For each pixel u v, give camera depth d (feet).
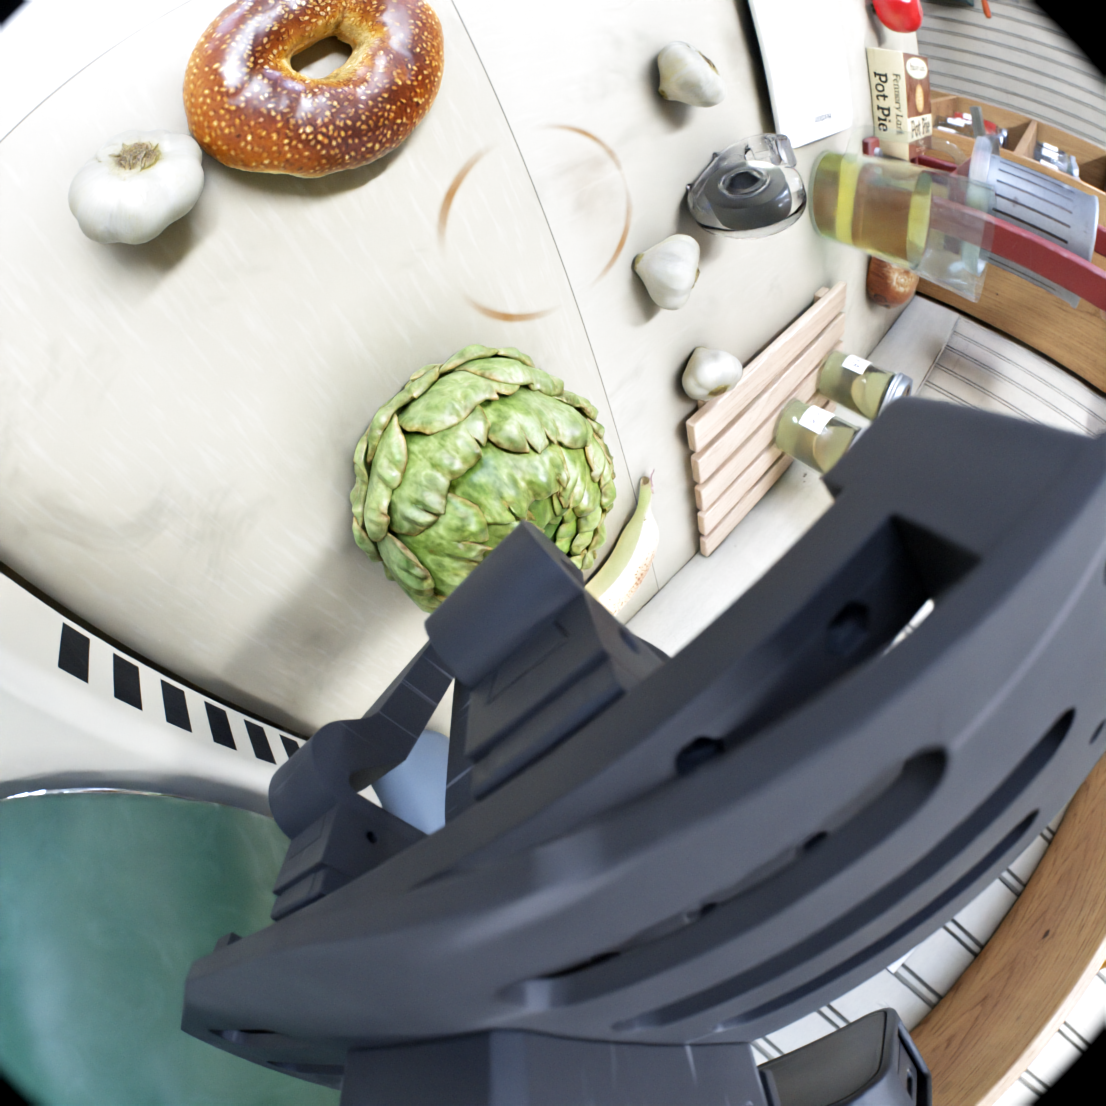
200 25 0.243
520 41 0.477
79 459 0.472
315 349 0.630
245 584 0.757
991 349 1.778
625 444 1.180
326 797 0.222
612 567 1.343
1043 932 0.475
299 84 0.332
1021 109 1.917
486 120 0.550
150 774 0.527
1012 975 0.460
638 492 1.326
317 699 1.008
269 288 0.537
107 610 0.597
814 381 1.543
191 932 0.351
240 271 0.498
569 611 0.181
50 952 0.206
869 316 1.770
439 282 0.685
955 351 1.868
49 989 0.170
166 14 0.203
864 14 0.672
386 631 1.032
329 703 1.039
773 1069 0.194
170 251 0.421
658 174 0.774
